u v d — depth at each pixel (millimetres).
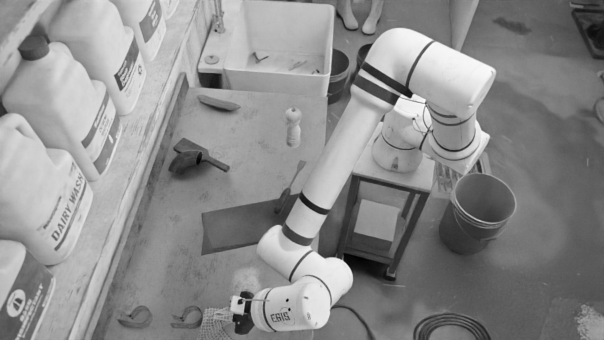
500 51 3505
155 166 1562
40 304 705
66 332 709
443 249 2457
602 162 2851
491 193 2375
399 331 2184
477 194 2435
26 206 655
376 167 1733
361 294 2293
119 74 917
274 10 2390
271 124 1772
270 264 1162
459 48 3375
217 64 2042
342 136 1056
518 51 3509
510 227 2550
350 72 3321
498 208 2369
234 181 1602
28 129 716
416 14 3780
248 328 1113
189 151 1567
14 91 720
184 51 1881
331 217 2565
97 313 1228
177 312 1314
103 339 1260
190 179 1603
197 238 1462
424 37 980
